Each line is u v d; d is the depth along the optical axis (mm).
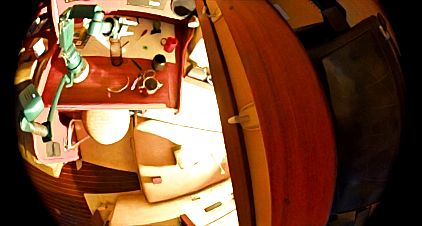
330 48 78
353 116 55
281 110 105
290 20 134
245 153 216
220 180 1068
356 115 52
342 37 62
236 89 247
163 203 724
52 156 206
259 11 117
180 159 814
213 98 948
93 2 274
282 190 91
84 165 628
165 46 752
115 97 520
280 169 99
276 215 87
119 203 584
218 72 275
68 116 510
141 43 697
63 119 438
